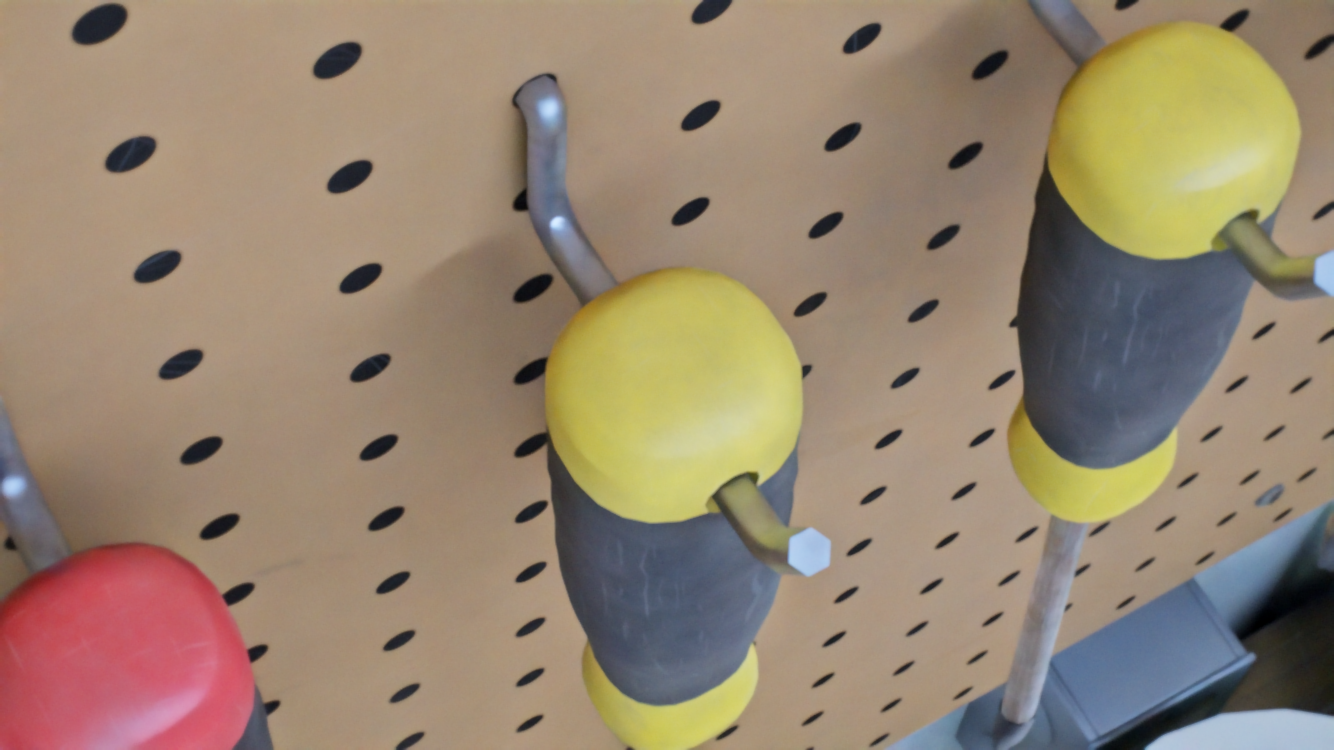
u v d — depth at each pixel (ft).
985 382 1.722
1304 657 3.025
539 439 1.423
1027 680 1.659
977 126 1.393
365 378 1.260
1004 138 1.424
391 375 1.271
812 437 1.637
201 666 1.047
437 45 1.059
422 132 1.107
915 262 1.498
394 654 1.564
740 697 1.347
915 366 1.631
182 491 1.255
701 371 1.104
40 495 1.124
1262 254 1.174
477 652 1.634
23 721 1.037
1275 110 1.179
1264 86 1.184
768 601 1.253
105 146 0.996
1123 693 2.471
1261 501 2.338
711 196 1.296
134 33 0.949
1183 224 1.173
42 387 1.112
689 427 1.096
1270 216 1.208
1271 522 2.438
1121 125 1.173
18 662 1.044
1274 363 2.030
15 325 1.063
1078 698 2.467
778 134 1.280
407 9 1.028
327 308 1.186
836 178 1.354
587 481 1.125
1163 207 1.167
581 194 1.224
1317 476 2.389
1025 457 1.413
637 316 1.116
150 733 1.036
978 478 1.877
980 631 2.213
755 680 1.361
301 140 1.063
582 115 1.166
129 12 0.938
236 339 1.165
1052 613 1.582
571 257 1.176
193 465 1.240
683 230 1.310
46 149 0.978
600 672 1.328
